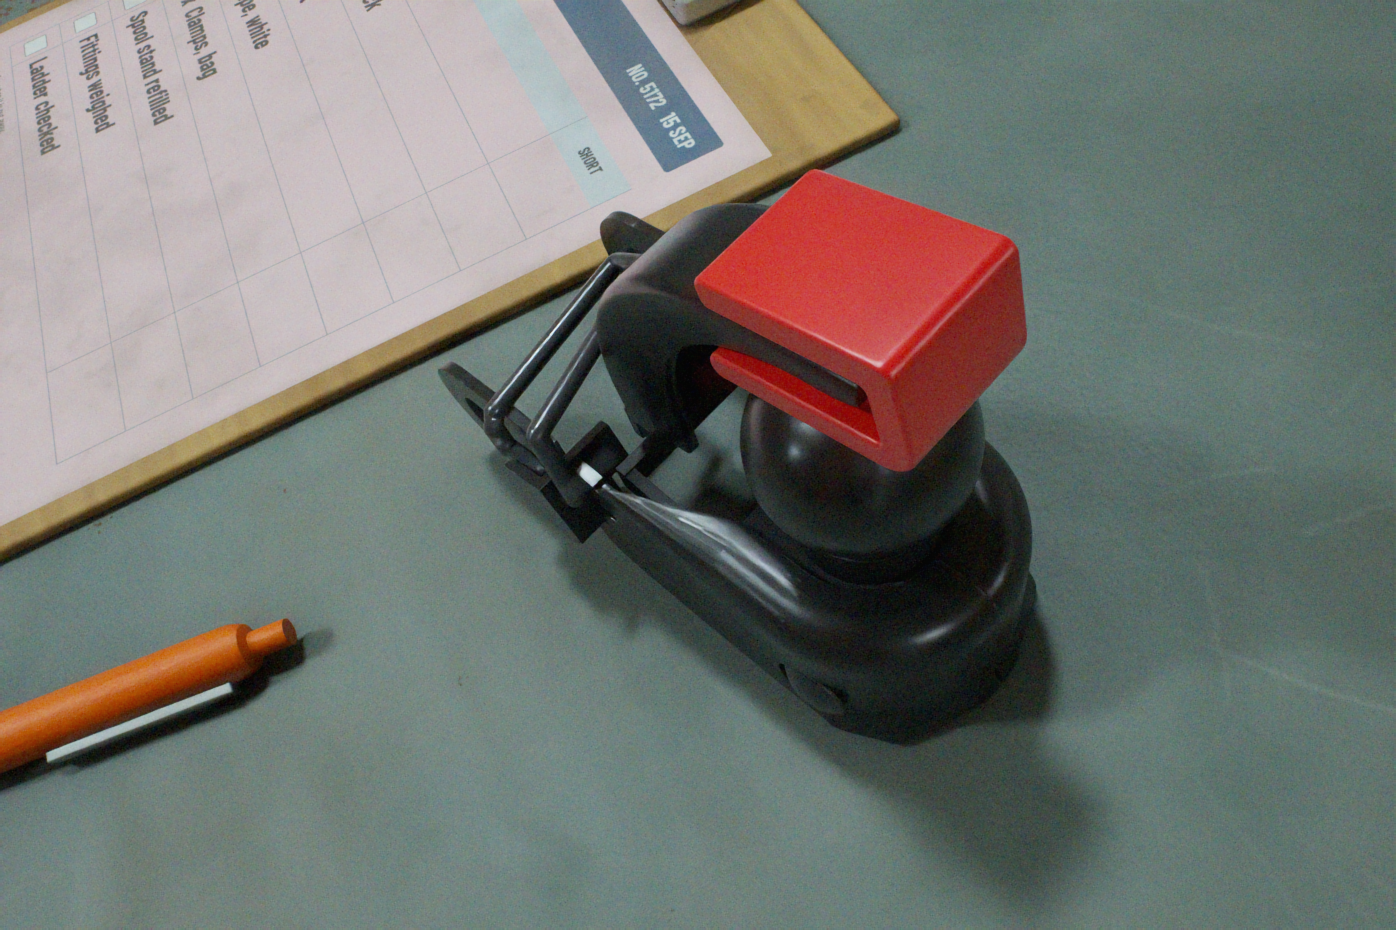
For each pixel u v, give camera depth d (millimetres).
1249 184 233
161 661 215
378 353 256
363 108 303
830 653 164
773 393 132
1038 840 176
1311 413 203
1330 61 245
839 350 110
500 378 249
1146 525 199
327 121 304
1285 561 191
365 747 210
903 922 174
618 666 207
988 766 184
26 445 264
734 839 186
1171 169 239
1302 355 210
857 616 162
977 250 111
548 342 199
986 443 175
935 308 109
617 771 197
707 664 204
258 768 212
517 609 218
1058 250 234
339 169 292
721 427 230
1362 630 182
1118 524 200
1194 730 180
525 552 224
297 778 209
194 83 327
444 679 214
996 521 166
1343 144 233
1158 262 227
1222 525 196
